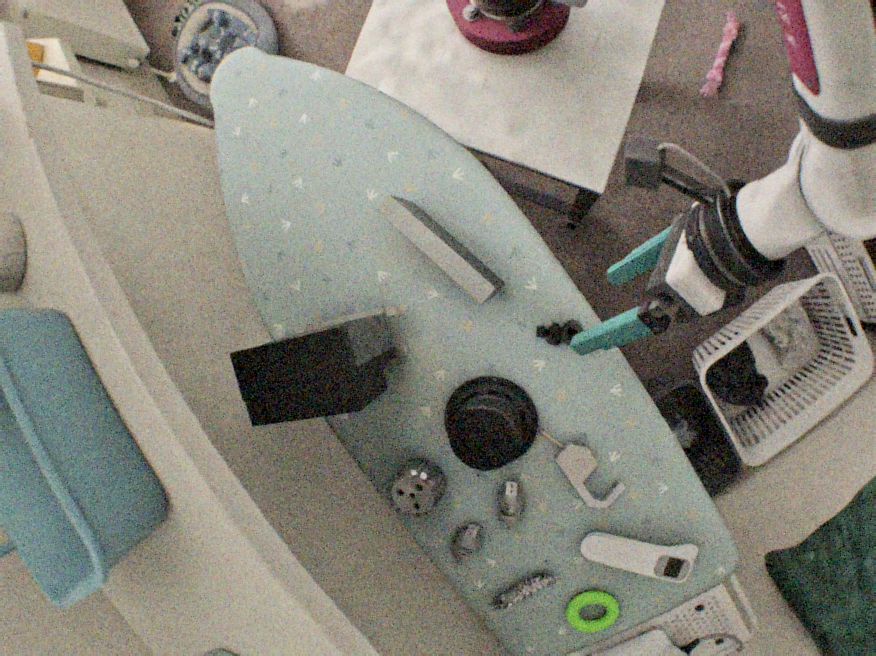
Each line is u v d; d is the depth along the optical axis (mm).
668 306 290
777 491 889
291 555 223
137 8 1589
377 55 625
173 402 221
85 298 215
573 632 540
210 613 227
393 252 530
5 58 224
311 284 565
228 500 213
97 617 249
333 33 1372
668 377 1184
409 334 539
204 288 591
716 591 498
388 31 614
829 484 762
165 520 223
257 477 477
